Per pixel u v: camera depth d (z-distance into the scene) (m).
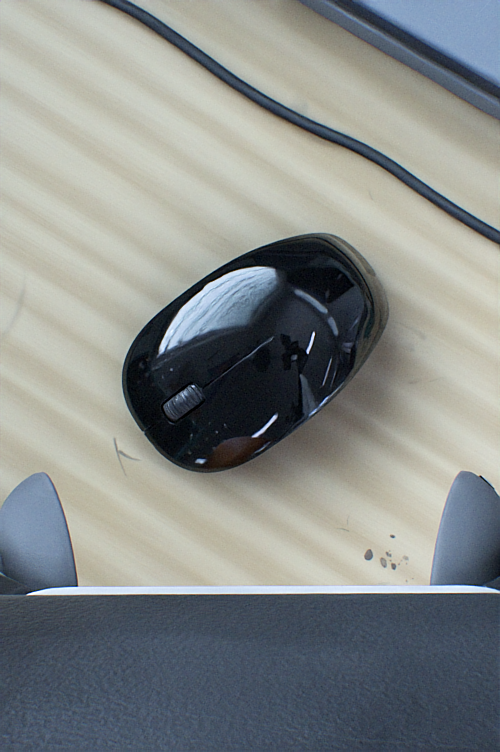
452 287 0.396
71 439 0.398
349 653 0.059
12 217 0.398
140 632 0.062
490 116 0.395
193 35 0.397
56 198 0.398
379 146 0.396
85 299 0.398
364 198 0.396
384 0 0.368
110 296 0.398
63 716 0.052
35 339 0.398
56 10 0.398
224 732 0.050
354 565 0.396
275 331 0.358
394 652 0.059
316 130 0.393
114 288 0.398
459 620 0.063
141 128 0.398
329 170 0.396
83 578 0.398
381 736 0.050
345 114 0.396
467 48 0.367
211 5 0.397
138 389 0.380
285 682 0.056
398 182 0.396
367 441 0.396
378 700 0.054
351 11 0.379
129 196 0.398
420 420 0.396
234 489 0.397
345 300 0.364
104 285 0.398
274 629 0.062
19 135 0.398
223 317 0.363
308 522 0.396
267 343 0.359
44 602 0.067
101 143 0.398
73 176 0.398
